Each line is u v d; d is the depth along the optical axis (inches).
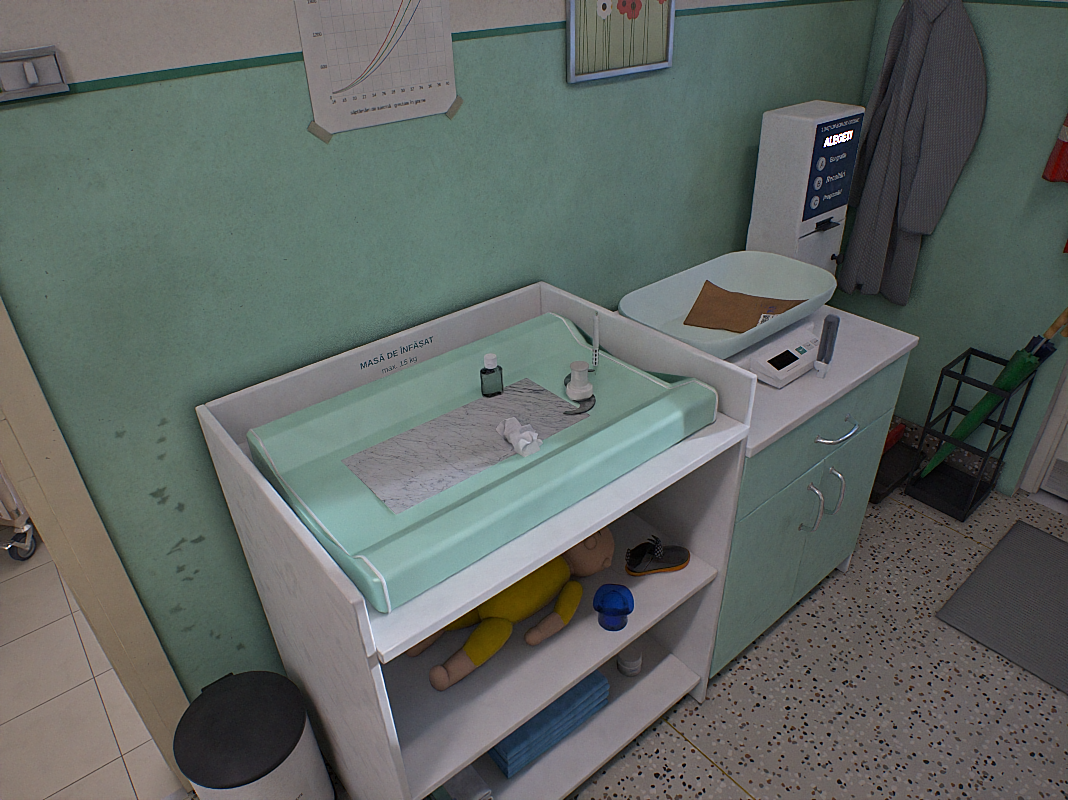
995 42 77.21
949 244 89.45
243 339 51.22
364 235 54.09
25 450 44.21
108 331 45.10
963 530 89.99
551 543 43.00
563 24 57.74
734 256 74.02
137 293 45.34
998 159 81.45
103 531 49.61
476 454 48.90
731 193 81.28
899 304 95.42
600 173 67.08
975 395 93.82
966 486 96.86
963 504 93.80
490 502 42.17
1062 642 74.29
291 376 53.55
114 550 50.69
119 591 52.18
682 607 67.36
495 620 54.23
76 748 68.67
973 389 93.74
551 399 54.48
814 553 74.33
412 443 50.28
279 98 46.13
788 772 64.45
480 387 56.50
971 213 86.01
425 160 54.82
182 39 41.21
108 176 41.64
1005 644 74.56
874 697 70.52
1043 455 92.29
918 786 62.56
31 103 37.78
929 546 87.91
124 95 40.48
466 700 51.46
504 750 59.84
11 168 38.37
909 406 101.98
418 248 57.62
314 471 48.07
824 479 67.57
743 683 72.73
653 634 73.00
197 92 42.89
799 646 76.27
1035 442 90.96
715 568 61.51
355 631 35.94
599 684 65.11
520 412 53.12
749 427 56.52
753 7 71.25
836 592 82.40
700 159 75.46
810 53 80.39
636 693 67.87
